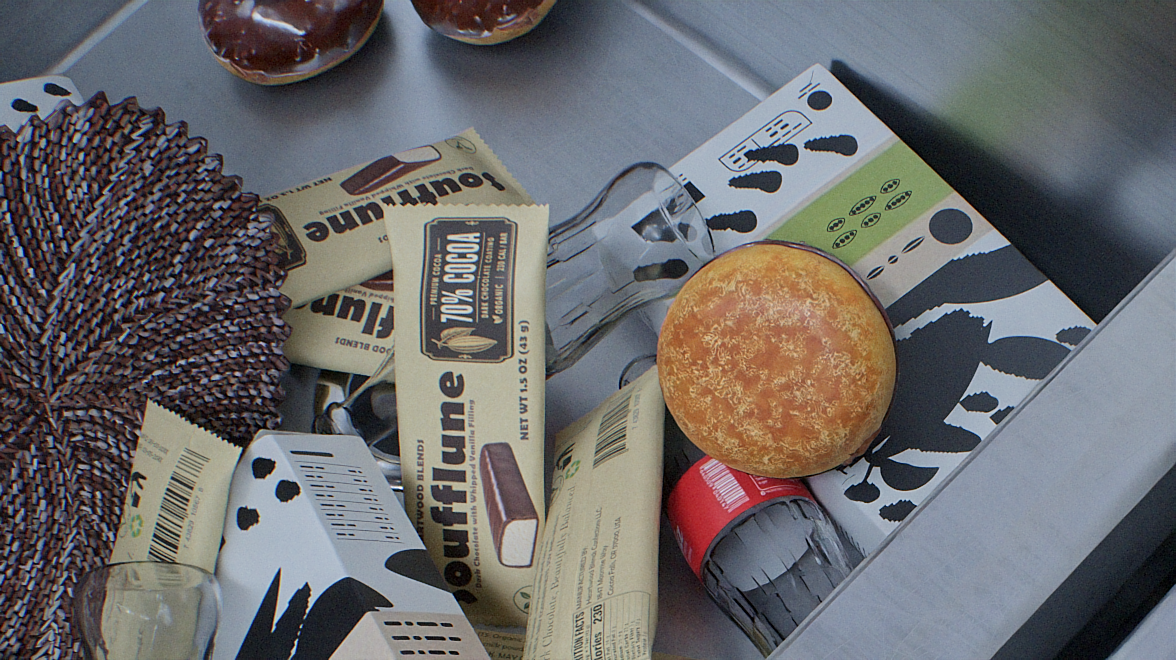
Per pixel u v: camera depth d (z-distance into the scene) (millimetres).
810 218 846
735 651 830
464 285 787
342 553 731
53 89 891
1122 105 753
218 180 771
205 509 747
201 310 787
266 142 930
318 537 734
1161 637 520
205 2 913
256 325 809
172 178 753
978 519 534
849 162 856
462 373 795
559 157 920
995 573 527
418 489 813
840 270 758
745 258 757
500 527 813
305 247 856
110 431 769
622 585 756
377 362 868
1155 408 543
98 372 757
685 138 922
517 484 808
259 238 797
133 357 768
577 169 918
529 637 776
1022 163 828
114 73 950
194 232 769
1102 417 544
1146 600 1352
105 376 758
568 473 823
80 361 748
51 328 731
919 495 802
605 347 883
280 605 743
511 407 799
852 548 845
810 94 870
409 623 728
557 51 943
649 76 936
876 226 844
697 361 762
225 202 777
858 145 859
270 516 749
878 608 526
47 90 890
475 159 913
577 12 951
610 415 828
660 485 795
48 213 712
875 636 523
